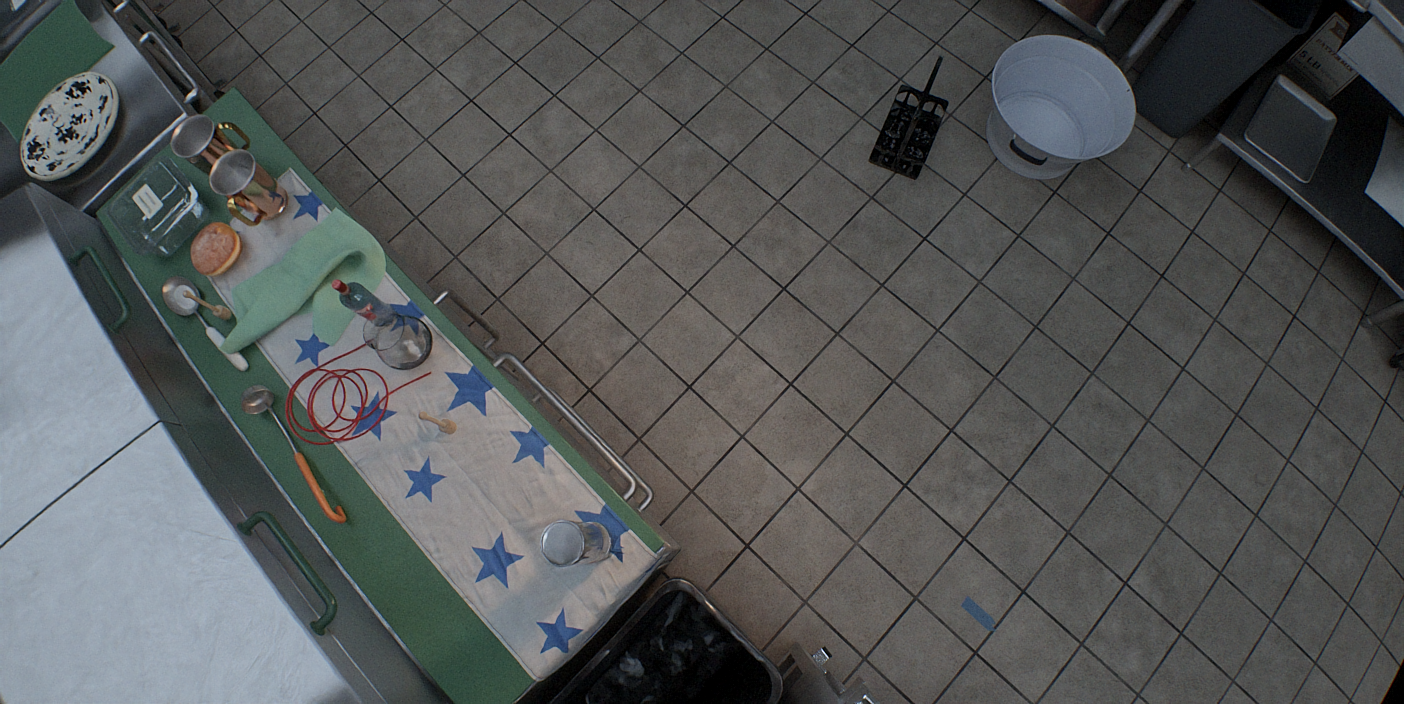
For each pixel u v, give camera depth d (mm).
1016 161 2075
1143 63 2229
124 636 757
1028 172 2087
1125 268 2003
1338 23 1704
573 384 1988
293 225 1169
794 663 1463
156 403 917
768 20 2356
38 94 1323
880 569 1783
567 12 2417
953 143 2166
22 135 1290
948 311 1993
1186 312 1948
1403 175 1703
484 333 2053
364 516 1006
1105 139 1986
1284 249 1991
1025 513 1804
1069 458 1841
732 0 2393
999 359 1940
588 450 1925
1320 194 1789
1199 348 1912
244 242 1165
